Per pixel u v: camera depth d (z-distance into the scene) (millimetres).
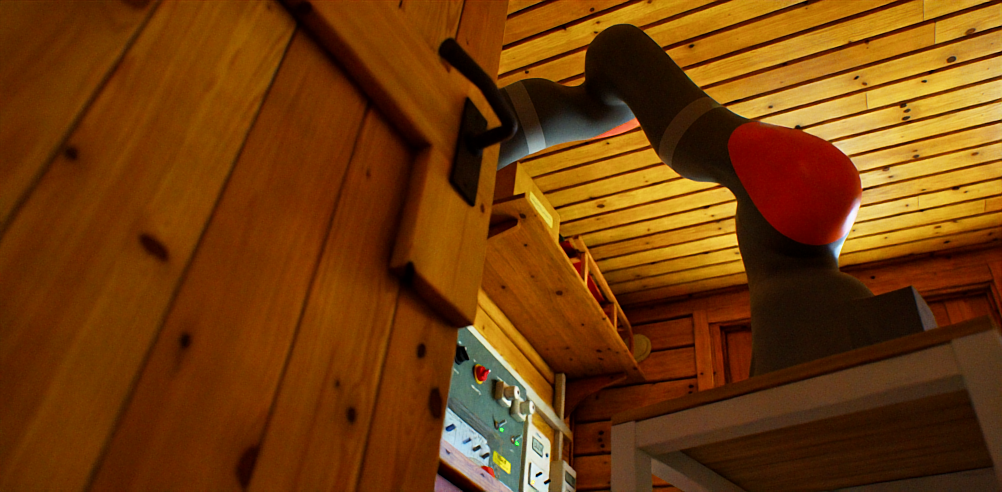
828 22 1794
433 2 773
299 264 492
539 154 2281
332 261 523
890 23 1767
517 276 2217
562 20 1861
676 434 798
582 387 2715
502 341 2359
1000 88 1891
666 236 2557
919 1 1711
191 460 381
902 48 1821
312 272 501
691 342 2749
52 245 343
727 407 768
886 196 2271
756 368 882
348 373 509
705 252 2617
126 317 368
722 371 2617
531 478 2147
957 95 1923
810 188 947
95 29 393
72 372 337
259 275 457
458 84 731
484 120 755
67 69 372
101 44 394
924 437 808
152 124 411
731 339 2723
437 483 932
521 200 1916
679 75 1166
